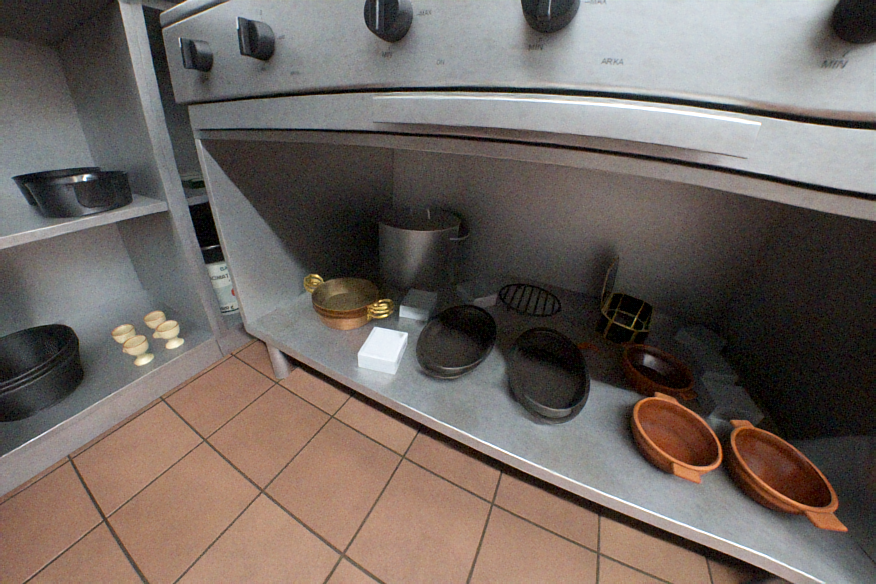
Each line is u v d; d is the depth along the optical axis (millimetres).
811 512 298
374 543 456
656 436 453
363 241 1023
